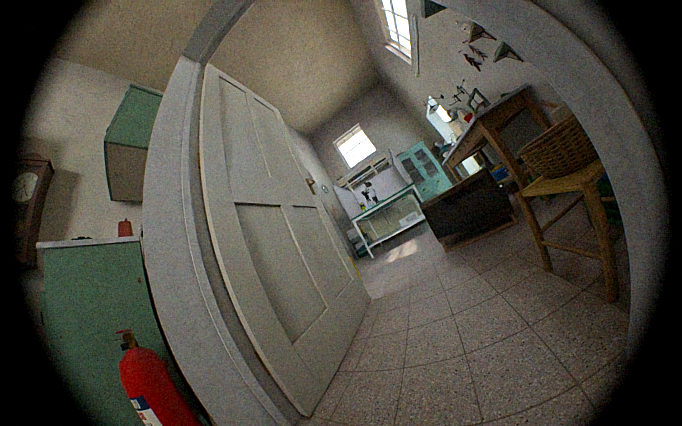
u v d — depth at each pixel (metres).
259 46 2.050
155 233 0.274
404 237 3.037
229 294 0.376
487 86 1.122
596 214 0.102
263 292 0.447
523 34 0.069
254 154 0.801
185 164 0.424
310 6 1.690
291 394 0.286
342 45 2.739
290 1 1.485
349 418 0.237
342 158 4.894
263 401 0.240
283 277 0.568
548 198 0.551
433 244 1.512
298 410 0.278
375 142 4.427
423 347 0.403
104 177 0.504
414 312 0.639
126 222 0.367
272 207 0.730
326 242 0.992
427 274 0.957
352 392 0.333
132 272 0.311
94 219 0.395
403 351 0.433
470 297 0.495
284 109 3.847
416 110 3.460
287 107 3.835
